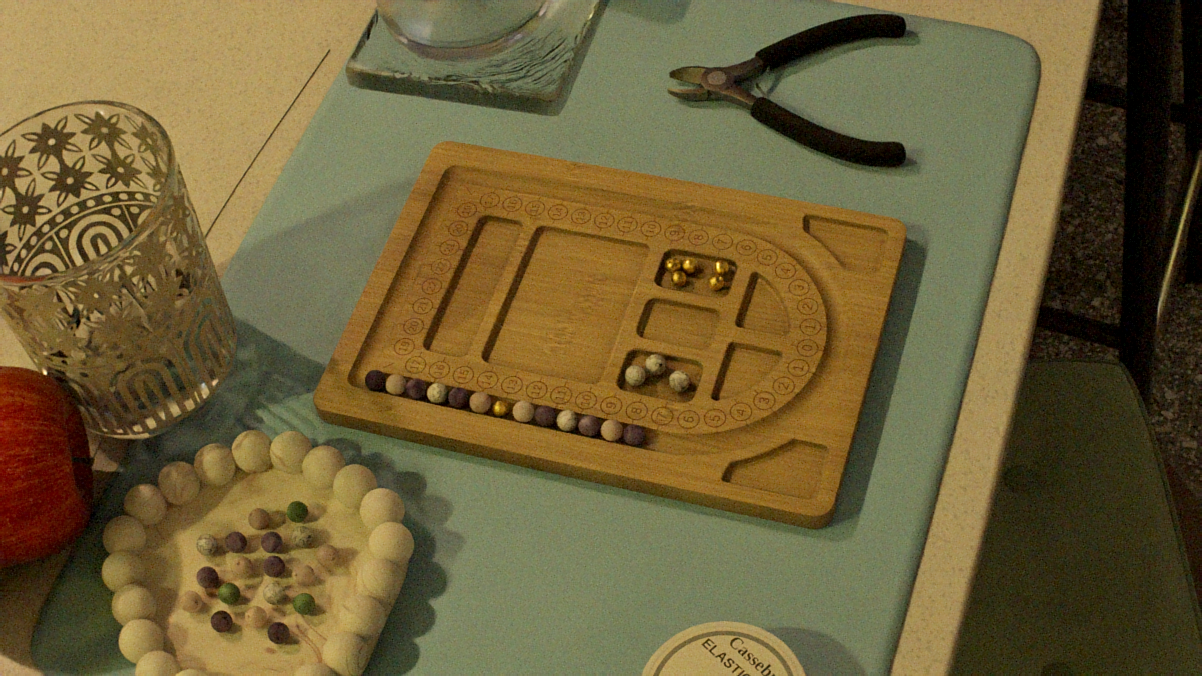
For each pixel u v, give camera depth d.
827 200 0.710
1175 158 1.893
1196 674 0.812
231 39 0.805
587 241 0.700
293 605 0.608
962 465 0.631
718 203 0.701
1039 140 0.720
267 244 0.725
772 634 0.577
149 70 0.799
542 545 0.627
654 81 0.759
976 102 0.734
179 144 0.768
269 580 0.621
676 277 0.678
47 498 0.598
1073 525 0.865
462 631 0.610
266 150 0.759
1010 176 0.708
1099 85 1.607
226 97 0.782
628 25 0.782
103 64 0.805
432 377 0.664
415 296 0.688
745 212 0.697
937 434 0.639
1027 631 0.833
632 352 0.664
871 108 0.738
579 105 0.755
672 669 0.572
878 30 0.756
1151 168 1.297
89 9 0.831
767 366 0.655
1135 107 1.266
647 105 0.751
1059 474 0.885
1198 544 0.878
